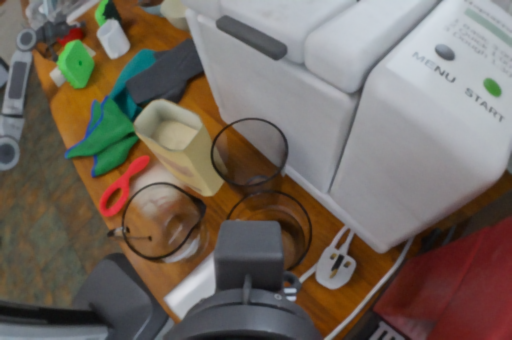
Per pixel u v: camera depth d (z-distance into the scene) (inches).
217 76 14.33
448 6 7.64
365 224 12.88
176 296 14.77
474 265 6.03
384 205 10.20
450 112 5.62
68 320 29.17
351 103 8.04
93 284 40.30
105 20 25.09
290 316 3.65
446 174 6.33
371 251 14.84
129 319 37.25
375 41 6.98
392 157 7.88
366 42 6.92
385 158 8.21
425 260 10.54
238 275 4.65
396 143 7.31
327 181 13.21
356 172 10.28
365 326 11.34
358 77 7.11
